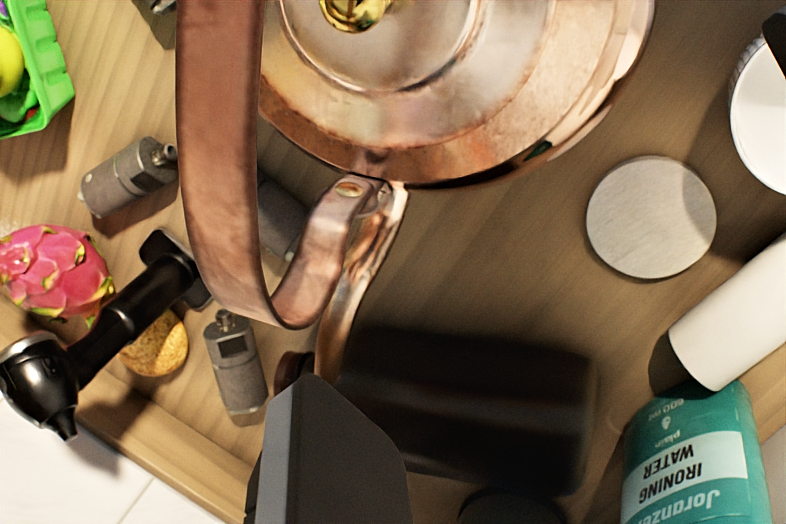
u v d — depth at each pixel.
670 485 0.403
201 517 0.603
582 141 0.427
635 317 0.469
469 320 0.510
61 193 0.571
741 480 0.375
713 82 0.386
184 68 0.154
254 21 0.144
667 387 0.486
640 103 0.405
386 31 0.250
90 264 0.548
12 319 0.641
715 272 0.438
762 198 0.407
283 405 0.094
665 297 0.456
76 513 0.549
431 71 0.253
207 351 0.602
